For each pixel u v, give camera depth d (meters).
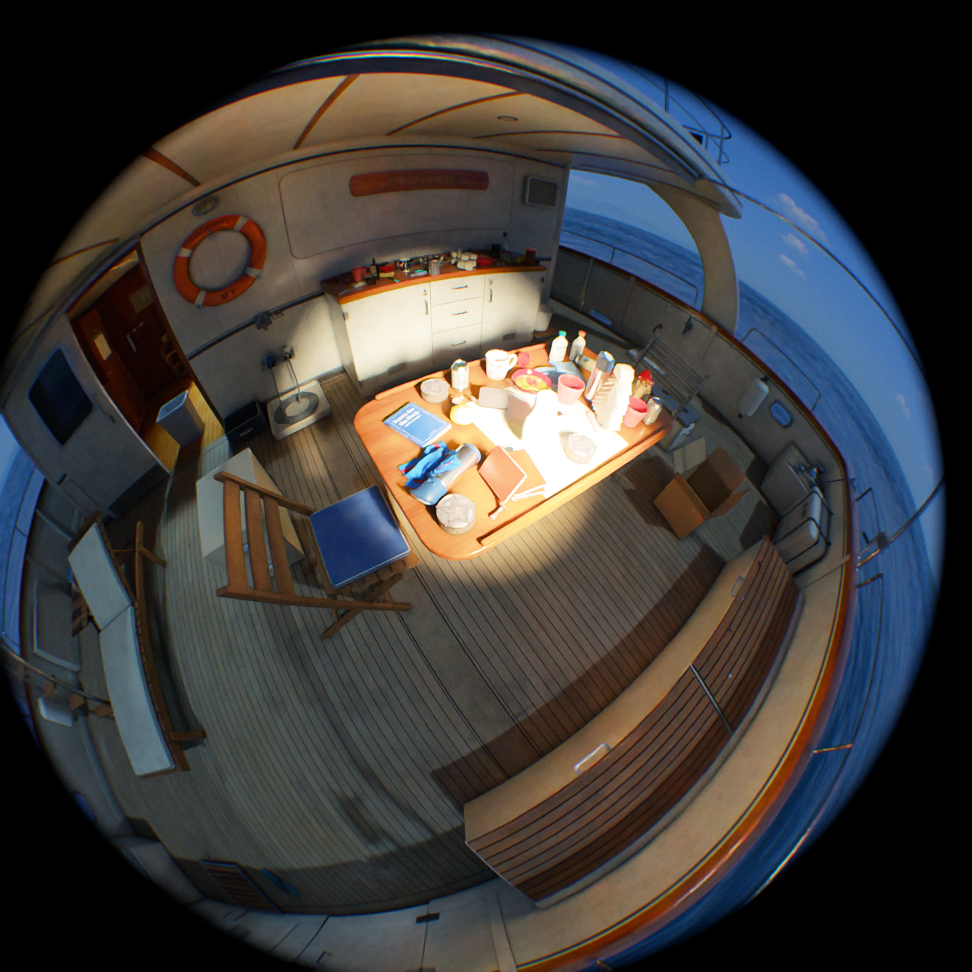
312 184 0.935
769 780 0.317
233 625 1.336
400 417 1.061
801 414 1.498
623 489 1.858
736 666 0.860
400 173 1.128
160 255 0.651
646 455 1.851
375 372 2.036
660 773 0.681
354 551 1.062
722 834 0.269
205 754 0.896
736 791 0.418
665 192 1.130
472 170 1.280
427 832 0.864
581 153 0.938
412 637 1.386
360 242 1.526
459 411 1.010
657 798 0.617
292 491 1.795
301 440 2.023
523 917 0.333
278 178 0.759
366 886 0.606
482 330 2.225
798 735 0.360
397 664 1.317
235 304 1.367
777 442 1.906
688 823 0.456
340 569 1.025
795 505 1.479
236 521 0.785
